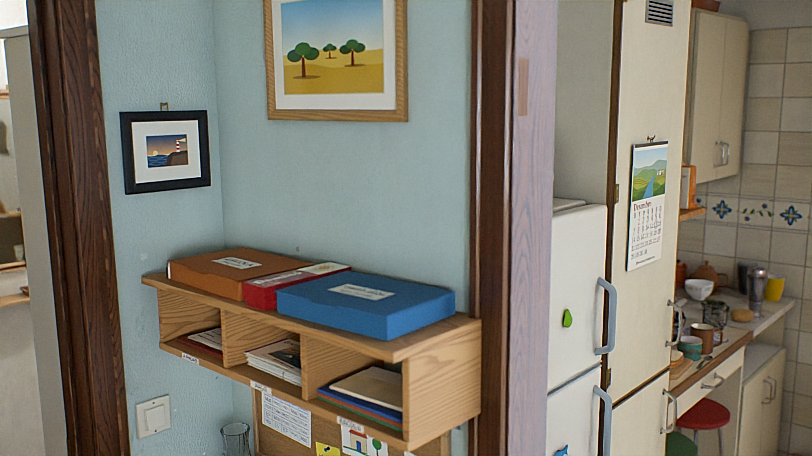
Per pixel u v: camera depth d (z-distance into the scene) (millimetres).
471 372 1206
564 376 1738
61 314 1503
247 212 1631
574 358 1766
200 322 1634
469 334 1189
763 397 3156
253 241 1631
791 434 3409
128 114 1483
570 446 1802
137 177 1522
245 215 1638
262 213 1595
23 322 3089
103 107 1460
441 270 1272
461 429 1291
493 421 1223
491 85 1134
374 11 1284
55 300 1544
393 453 1401
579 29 1820
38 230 1768
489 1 1116
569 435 1791
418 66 1244
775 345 3368
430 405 1132
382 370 1330
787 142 3252
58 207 1464
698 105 2932
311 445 1572
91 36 1408
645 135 1920
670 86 2005
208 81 1631
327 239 1462
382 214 1349
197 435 1714
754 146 3347
